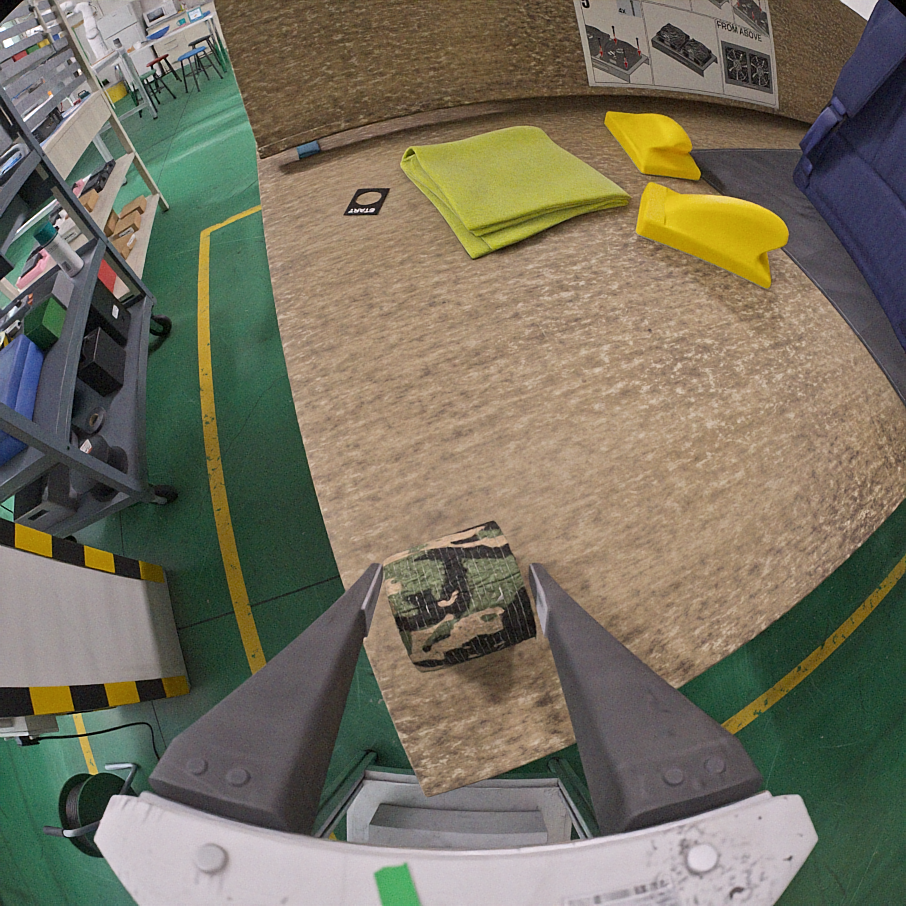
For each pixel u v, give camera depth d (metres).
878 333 0.253
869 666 0.791
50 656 0.481
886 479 0.206
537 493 0.215
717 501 0.209
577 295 0.262
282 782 0.061
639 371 0.240
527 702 0.179
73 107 0.842
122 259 0.986
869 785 0.637
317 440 0.231
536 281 0.267
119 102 3.248
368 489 0.219
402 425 0.232
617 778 0.064
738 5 0.272
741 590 0.191
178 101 2.548
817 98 0.384
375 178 0.323
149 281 1.432
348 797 0.583
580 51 0.327
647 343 0.247
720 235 0.258
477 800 0.666
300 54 0.269
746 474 0.214
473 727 0.176
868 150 0.204
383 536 0.210
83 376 0.910
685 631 0.186
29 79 0.465
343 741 0.841
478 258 0.277
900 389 0.232
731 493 0.210
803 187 0.323
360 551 0.208
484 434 0.228
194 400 1.186
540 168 0.307
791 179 0.343
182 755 0.061
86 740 0.795
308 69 0.283
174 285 1.400
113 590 0.741
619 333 0.250
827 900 0.484
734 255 0.259
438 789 0.164
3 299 1.627
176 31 2.023
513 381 0.239
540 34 0.307
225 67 2.710
